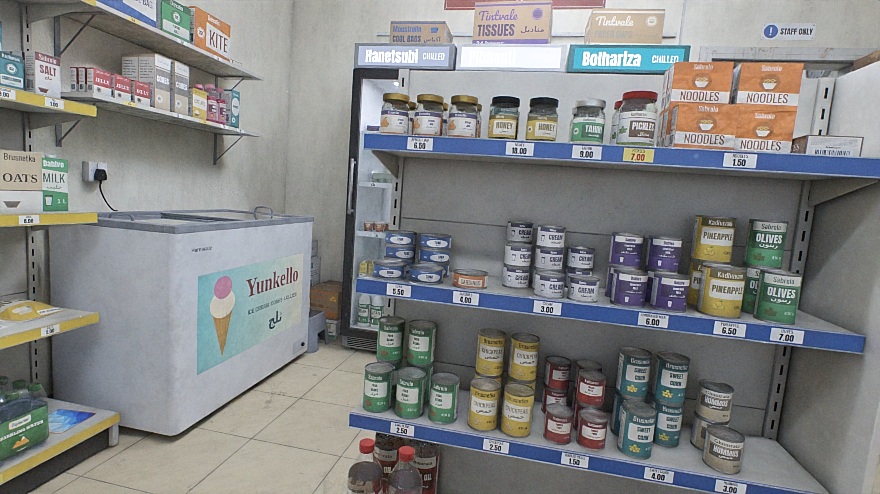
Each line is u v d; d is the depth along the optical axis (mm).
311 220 2722
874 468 876
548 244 1113
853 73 1024
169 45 2137
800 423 1096
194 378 1859
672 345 1223
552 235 1109
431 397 1150
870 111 960
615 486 1290
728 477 996
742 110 980
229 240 1996
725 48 2867
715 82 983
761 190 1144
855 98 1010
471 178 1292
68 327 1608
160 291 1726
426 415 1179
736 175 1131
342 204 3511
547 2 2632
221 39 2391
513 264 1138
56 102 1496
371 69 2727
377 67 2722
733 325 954
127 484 1546
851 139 894
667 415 1100
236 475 1638
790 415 1139
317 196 3547
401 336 1246
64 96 1734
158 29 1964
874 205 924
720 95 983
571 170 1234
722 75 978
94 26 1931
